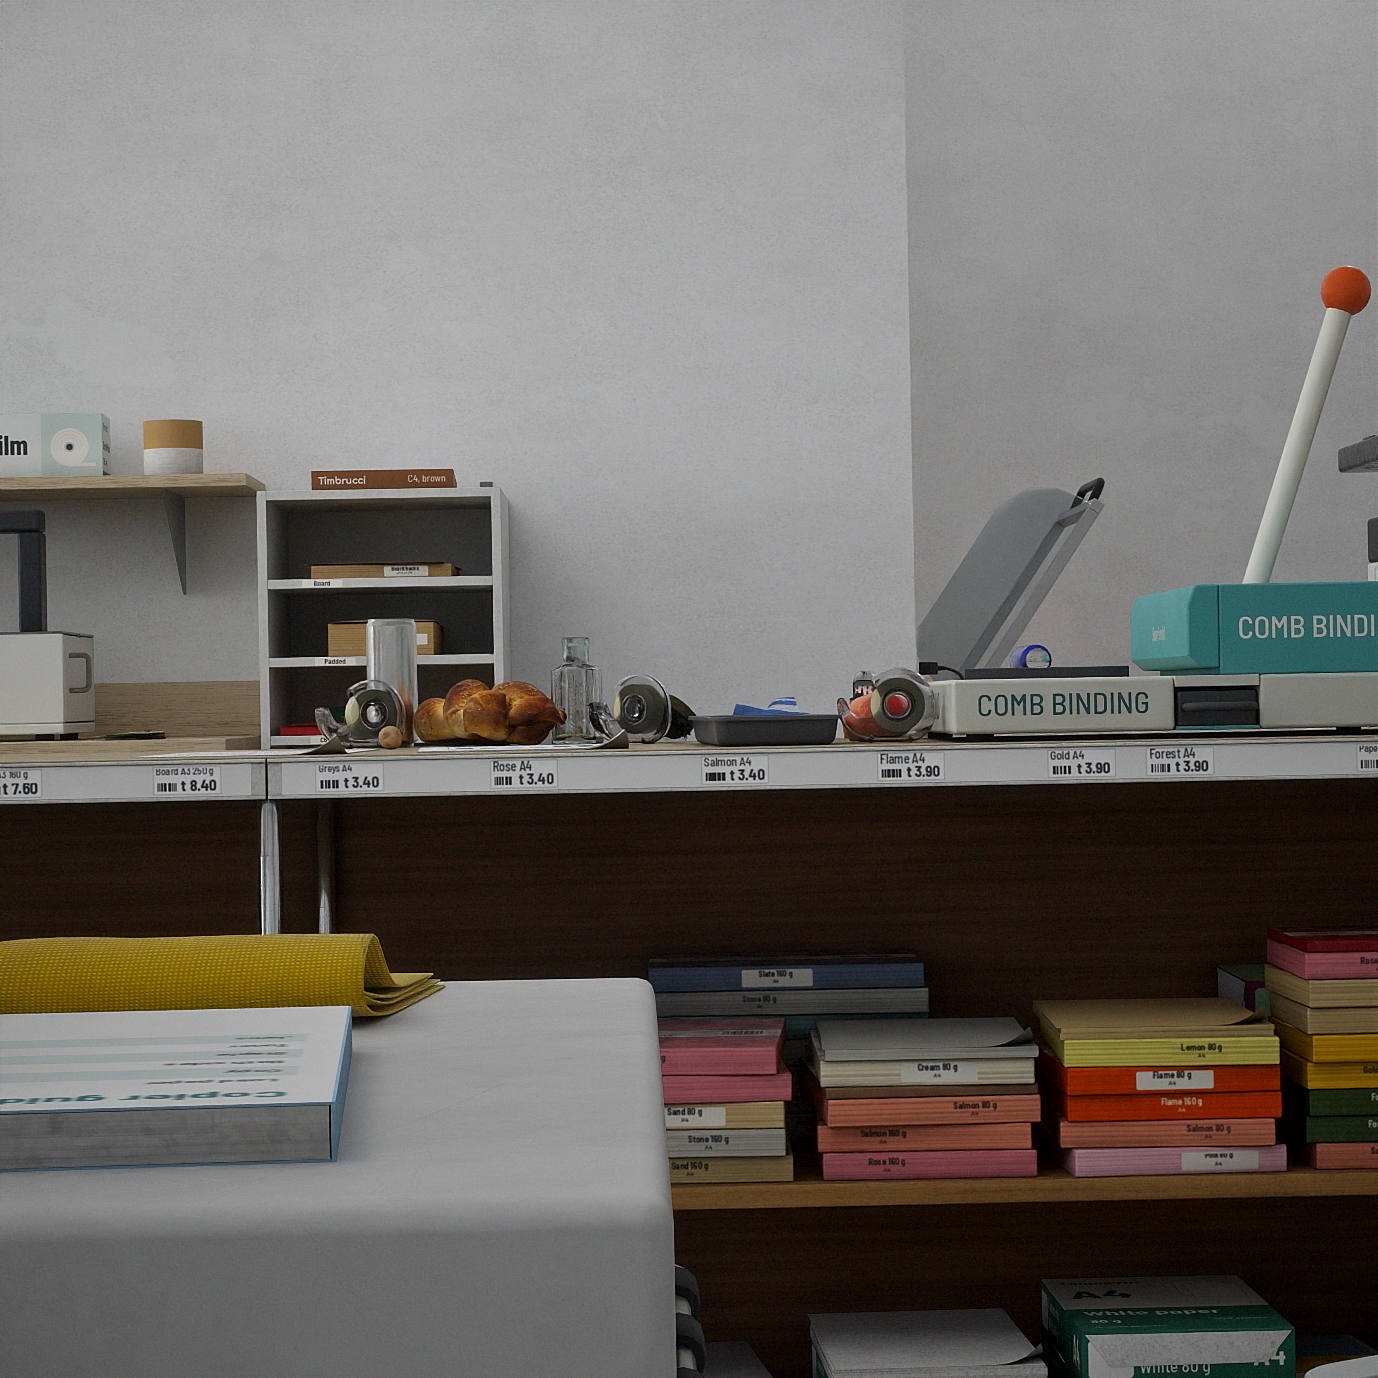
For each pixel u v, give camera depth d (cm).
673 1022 348.3
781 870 376.6
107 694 599.2
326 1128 65.0
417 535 601.2
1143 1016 332.7
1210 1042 322.2
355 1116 72.2
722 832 376.5
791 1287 376.3
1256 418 846.3
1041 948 377.1
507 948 376.0
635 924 376.3
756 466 603.7
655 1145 67.2
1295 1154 335.6
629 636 603.1
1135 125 846.2
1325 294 362.8
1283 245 846.7
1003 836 377.1
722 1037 331.8
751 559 603.6
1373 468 434.8
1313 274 846.8
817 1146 324.5
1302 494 846.3
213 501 601.9
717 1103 322.3
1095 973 377.2
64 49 601.9
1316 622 323.7
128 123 602.1
